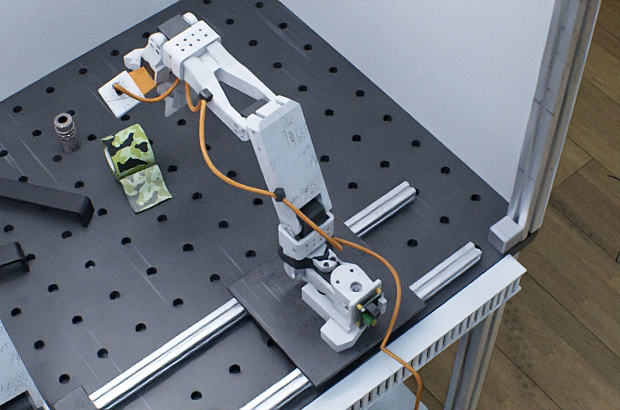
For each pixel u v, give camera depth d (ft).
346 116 4.555
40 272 4.114
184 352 3.846
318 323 3.873
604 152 8.170
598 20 9.022
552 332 7.256
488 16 3.719
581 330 7.260
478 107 4.090
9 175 4.395
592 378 7.043
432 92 4.307
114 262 4.138
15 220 4.260
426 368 7.115
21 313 4.006
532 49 3.615
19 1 4.328
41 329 3.965
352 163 4.407
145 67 3.704
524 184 3.963
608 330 7.255
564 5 3.212
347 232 4.103
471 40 3.885
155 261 4.139
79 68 4.743
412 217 4.246
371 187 4.334
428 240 4.181
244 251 4.162
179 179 4.370
